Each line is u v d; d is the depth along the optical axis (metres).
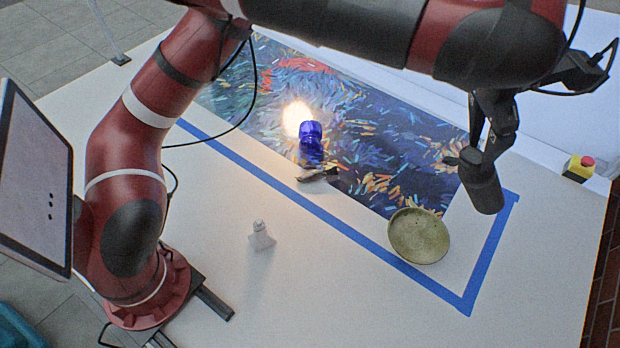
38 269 0.393
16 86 0.459
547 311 0.867
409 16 0.290
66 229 0.472
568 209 1.057
